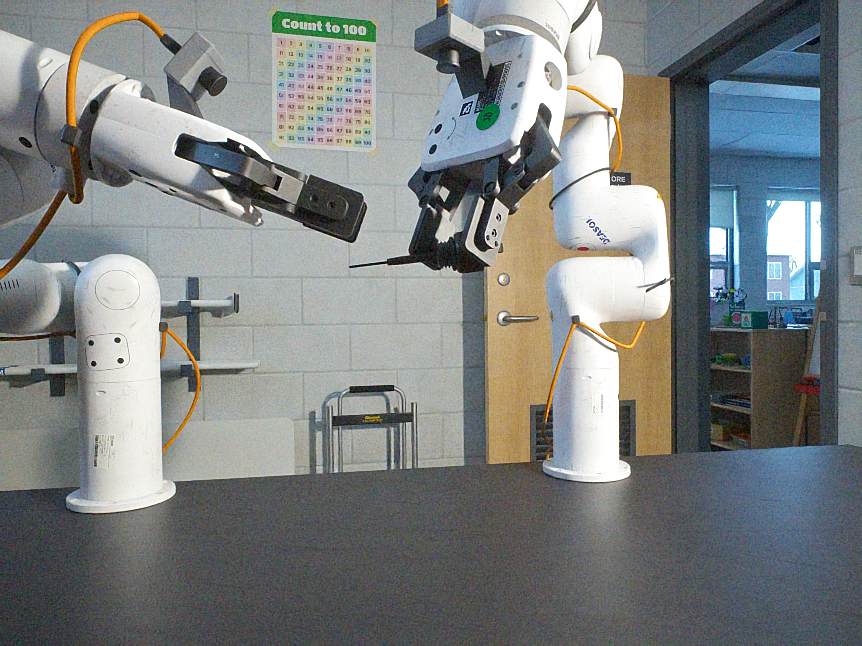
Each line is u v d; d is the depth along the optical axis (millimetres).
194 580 548
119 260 754
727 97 5442
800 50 4487
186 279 2500
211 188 387
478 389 2765
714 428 4500
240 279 2544
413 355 2701
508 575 551
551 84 457
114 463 753
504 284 2521
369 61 2639
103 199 2430
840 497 769
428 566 573
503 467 938
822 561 574
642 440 2695
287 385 2590
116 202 2440
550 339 2582
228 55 2521
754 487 817
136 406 766
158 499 774
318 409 2618
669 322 2720
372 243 2656
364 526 683
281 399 2585
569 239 901
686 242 2791
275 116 2561
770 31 2238
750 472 893
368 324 2661
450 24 410
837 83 1875
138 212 2458
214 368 2354
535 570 561
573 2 479
